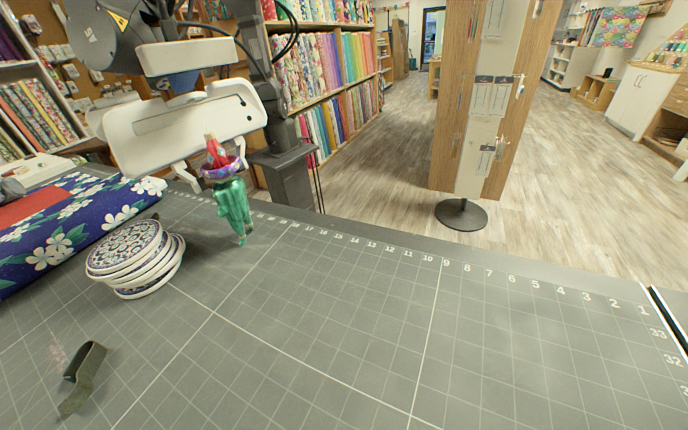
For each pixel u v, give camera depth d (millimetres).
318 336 227
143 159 233
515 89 1344
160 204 481
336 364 204
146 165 236
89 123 209
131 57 198
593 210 1589
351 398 181
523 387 169
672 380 154
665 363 163
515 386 171
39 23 1881
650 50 2768
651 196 1633
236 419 174
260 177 2321
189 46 196
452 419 161
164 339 235
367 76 3245
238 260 323
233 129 305
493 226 1590
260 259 321
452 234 1579
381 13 8471
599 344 183
